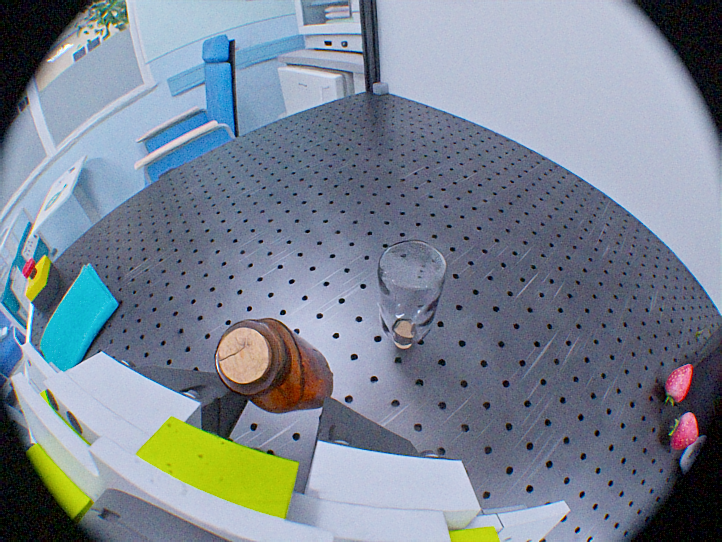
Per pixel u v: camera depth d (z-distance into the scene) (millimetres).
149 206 409
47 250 1083
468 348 227
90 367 56
